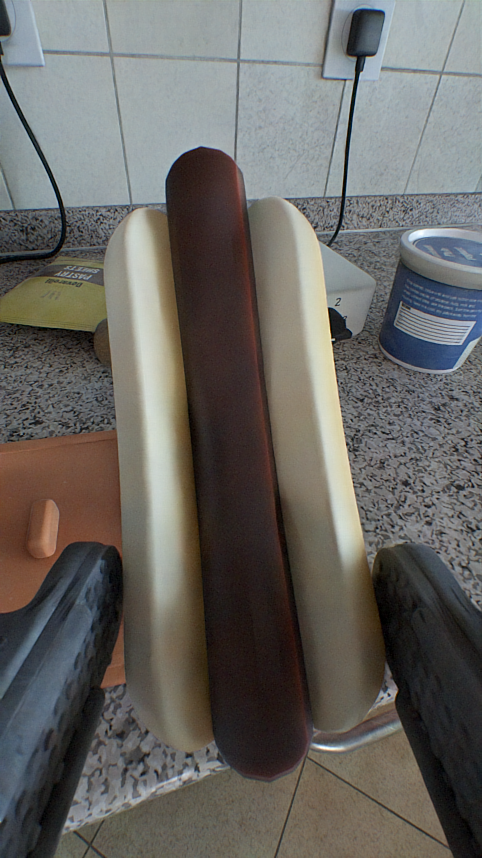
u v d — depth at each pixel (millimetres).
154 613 79
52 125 438
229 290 94
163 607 80
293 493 92
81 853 716
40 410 289
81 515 216
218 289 93
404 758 835
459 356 328
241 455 91
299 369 93
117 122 453
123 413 94
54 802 59
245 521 87
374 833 750
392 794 792
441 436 285
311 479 89
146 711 75
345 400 311
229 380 94
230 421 92
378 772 817
